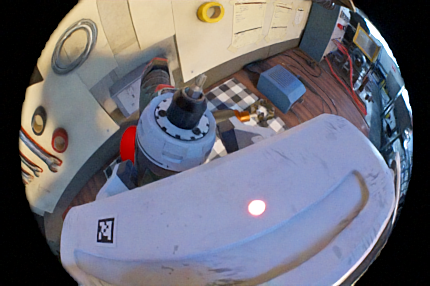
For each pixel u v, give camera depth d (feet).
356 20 1.476
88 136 0.950
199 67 1.356
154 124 0.256
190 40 1.016
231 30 1.159
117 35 0.604
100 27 0.411
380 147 4.772
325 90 1.891
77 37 0.312
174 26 0.810
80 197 1.218
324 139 0.179
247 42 1.437
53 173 0.686
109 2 0.305
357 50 1.995
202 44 1.130
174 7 0.652
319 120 0.214
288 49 2.277
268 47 1.872
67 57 0.349
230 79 1.837
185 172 0.213
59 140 0.655
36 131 0.306
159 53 0.997
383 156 4.533
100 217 0.167
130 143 1.120
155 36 0.786
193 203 0.165
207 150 0.301
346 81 2.106
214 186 0.177
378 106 6.283
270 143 0.208
